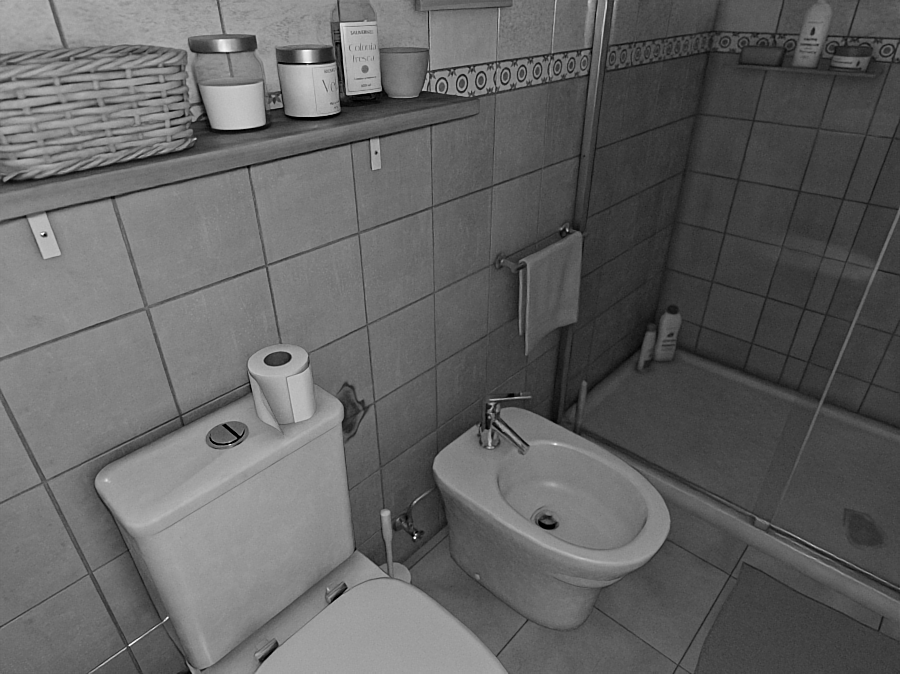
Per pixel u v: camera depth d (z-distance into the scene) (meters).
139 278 0.826
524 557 1.312
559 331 1.870
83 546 0.905
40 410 0.789
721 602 1.542
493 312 1.541
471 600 1.551
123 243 0.793
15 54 0.620
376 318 1.216
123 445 0.896
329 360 1.157
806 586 1.581
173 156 0.639
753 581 1.587
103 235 0.770
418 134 1.122
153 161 0.621
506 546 1.341
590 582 1.255
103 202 0.757
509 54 1.235
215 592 0.920
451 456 1.446
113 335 0.826
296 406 0.934
